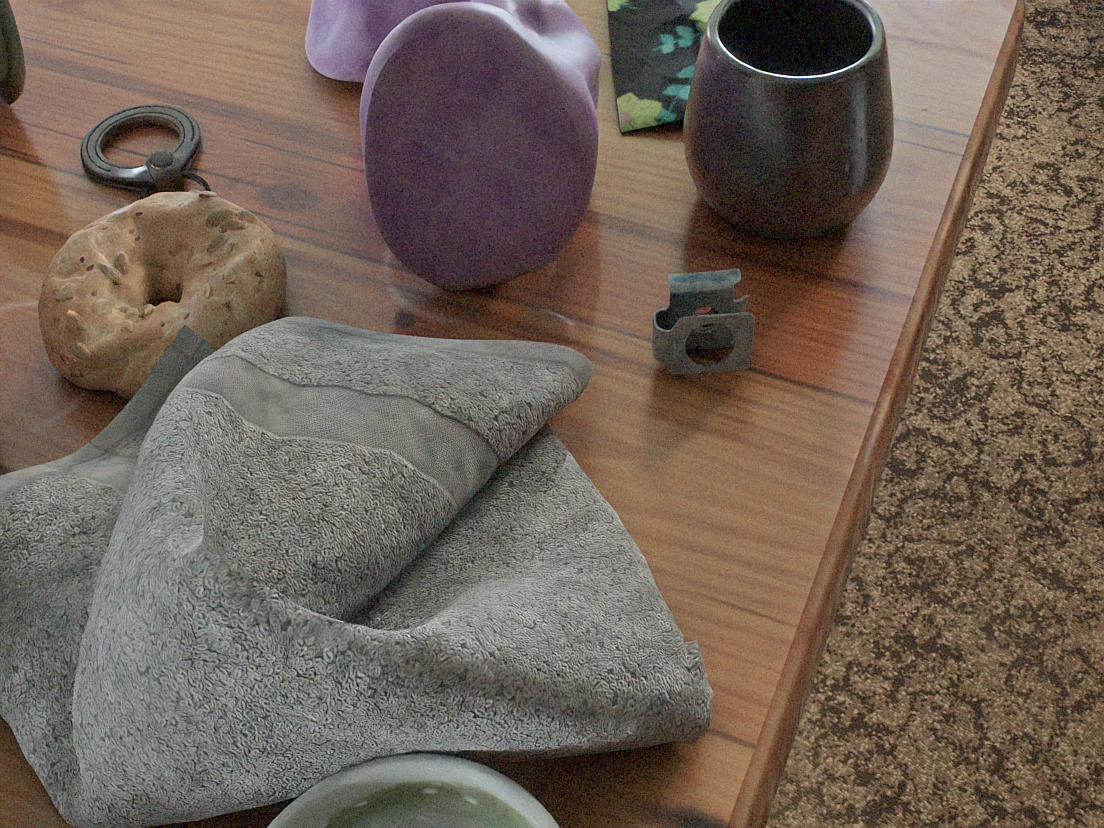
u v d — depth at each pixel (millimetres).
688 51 691
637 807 433
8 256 615
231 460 456
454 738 410
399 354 503
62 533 465
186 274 569
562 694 413
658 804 433
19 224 630
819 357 560
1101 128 2012
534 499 492
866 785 1339
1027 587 1486
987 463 1601
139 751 401
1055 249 1842
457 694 399
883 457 559
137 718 399
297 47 719
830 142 569
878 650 1439
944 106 669
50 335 549
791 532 502
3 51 653
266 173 650
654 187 635
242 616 387
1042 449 1613
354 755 412
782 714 456
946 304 1778
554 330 574
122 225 579
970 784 1336
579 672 418
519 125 545
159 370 532
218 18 739
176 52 719
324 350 501
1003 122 2029
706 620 478
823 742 1371
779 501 511
